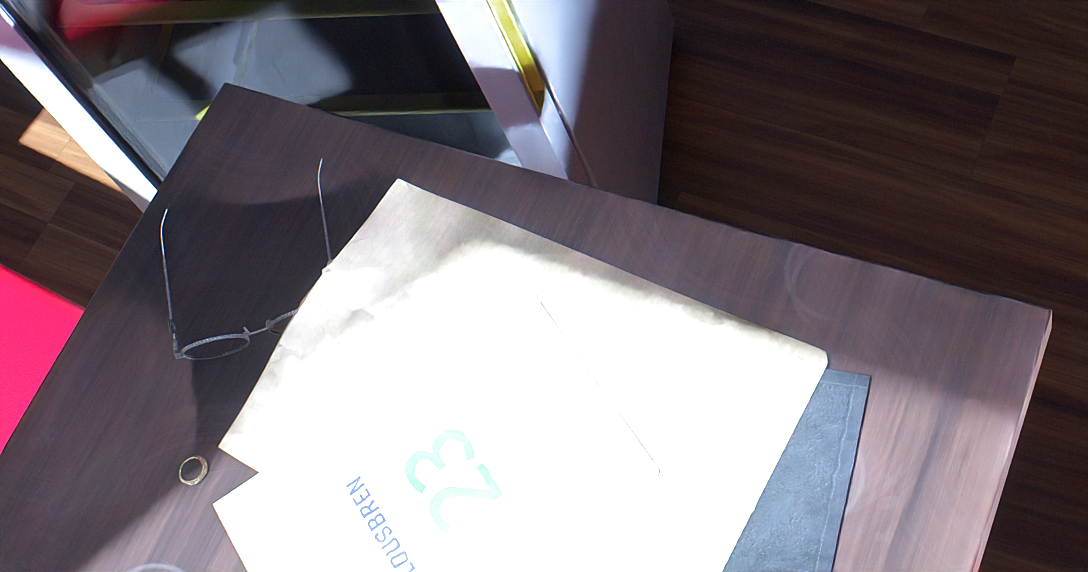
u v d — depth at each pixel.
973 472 1.033
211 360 1.082
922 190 1.992
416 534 1.008
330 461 1.037
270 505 1.020
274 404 1.055
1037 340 1.087
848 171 2.010
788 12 2.153
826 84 2.086
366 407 1.059
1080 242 1.947
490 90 1.420
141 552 1.001
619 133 1.784
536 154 1.515
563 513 1.014
